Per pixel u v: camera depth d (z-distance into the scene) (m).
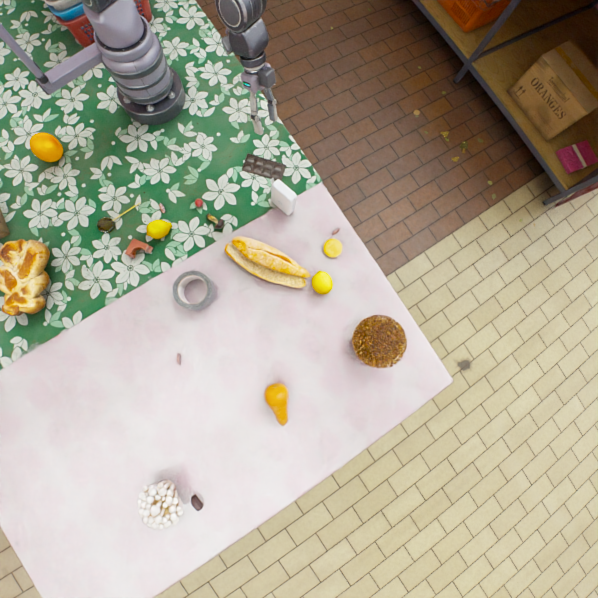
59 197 0.805
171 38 0.909
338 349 0.821
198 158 0.859
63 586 0.672
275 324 0.814
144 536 0.708
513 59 1.799
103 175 0.825
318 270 0.847
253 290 0.822
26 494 0.694
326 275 0.790
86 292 0.777
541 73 1.538
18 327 0.747
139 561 0.698
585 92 1.481
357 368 0.818
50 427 0.723
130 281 0.792
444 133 1.882
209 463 0.748
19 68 0.848
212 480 0.743
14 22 0.869
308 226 0.863
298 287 0.809
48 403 0.730
